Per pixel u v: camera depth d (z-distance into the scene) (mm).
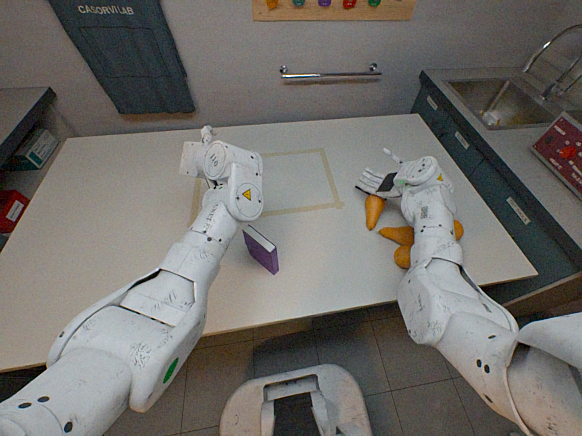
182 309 356
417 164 618
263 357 1280
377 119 1174
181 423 1117
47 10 915
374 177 810
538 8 1168
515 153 942
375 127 1137
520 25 1218
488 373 249
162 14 943
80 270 692
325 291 686
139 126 1334
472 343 283
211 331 616
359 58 1227
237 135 1062
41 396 215
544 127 1052
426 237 479
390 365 1282
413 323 376
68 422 212
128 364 276
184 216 811
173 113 1306
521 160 920
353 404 879
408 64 1289
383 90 1386
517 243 914
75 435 214
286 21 1058
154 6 890
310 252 754
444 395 1218
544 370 190
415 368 1279
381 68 1284
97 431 235
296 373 927
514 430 1150
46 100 1086
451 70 1326
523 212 878
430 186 591
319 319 1399
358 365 1277
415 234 525
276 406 735
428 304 353
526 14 1181
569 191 837
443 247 455
